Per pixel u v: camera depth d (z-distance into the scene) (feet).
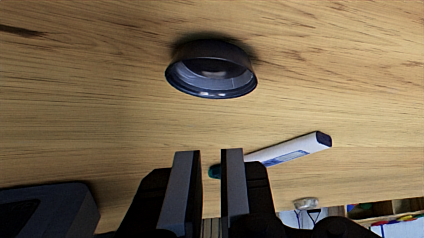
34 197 1.064
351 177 1.825
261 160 1.151
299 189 1.844
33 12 0.519
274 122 0.989
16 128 0.785
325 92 0.879
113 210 1.510
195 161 0.317
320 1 0.578
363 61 0.777
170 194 0.270
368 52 0.747
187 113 0.840
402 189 2.506
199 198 0.319
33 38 0.561
